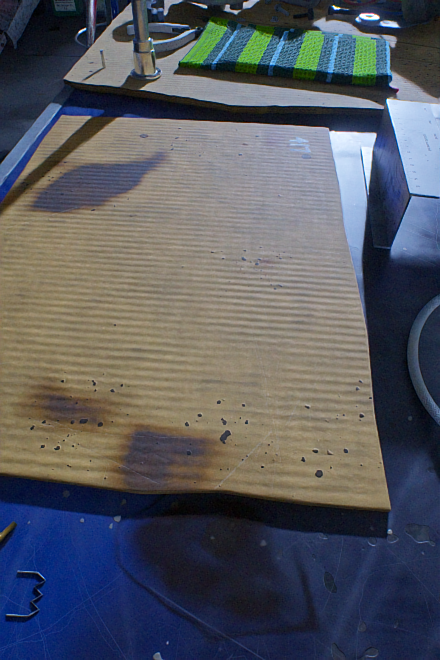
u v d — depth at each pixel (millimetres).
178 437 239
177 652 181
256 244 342
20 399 253
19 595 193
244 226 356
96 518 215
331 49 568
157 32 634
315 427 244
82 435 239
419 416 253
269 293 309
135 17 477
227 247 339
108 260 328
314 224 359
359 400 255
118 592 195
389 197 360
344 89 512
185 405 252
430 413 249
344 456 233
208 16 659
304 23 672
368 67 530
